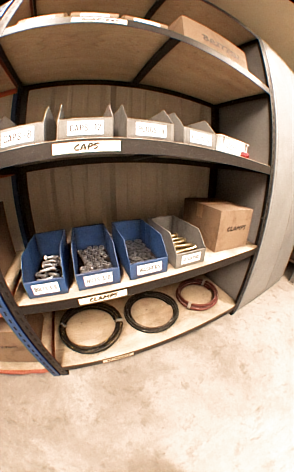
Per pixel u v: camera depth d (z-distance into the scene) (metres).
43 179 0.662
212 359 0.706
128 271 0.555
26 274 0.434
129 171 0.816
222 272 1.111
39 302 0.412
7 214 0.623
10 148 0.261
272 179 0.638
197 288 1.138
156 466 0.199
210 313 0.911
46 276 0.491
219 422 0.371
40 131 0.279
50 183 0.691
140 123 0.367
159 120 0.459
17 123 0.464
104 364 0.686
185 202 0.903
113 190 0.827
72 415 0.392
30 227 0.699
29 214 0.675
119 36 0.247
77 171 0.708
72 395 0.491
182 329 0.815
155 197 0.933
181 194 0.990
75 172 0.705
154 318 0.893
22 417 0.285
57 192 0.704
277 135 0.553
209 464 0.176
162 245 0.597
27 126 0.259
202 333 0.880
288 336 0.722
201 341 0.826
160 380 0.616
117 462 0.209
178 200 1.000
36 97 0.462
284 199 0.760
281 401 0.360
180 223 0.780
